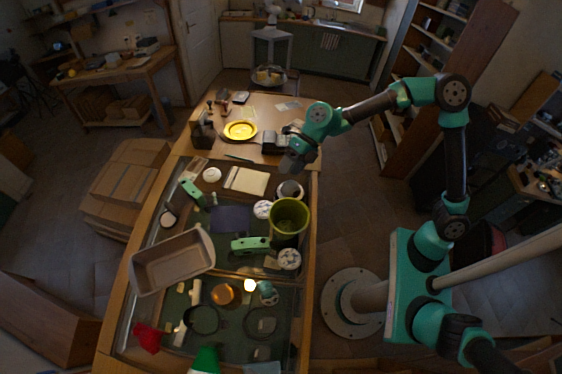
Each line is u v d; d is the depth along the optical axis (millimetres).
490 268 423
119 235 1267
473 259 1284
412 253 727
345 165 2107
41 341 604
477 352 288
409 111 1975
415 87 450
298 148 567
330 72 3102
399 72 1832
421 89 446
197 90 2490
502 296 1359
